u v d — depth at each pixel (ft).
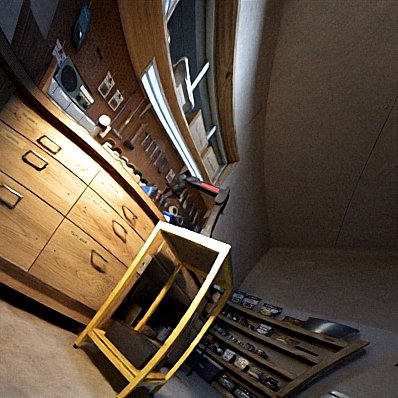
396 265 8.317
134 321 5.428
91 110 4.092
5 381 1.634
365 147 6.228
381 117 5.746
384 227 7.840
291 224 8.960
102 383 2.733
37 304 4.360
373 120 5.813
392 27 4.864
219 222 7.671
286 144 6.647
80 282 3.433
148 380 2.607
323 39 5.172
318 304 8.719
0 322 2.618
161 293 4.027
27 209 2.709
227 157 6.838
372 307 8.074
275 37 5.310
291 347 7.718
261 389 7.732
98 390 2.466
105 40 3.518
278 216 8.895
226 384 8.642
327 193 7.406
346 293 8.504
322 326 7.735
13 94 2.009
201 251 2.798
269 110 6.193
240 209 8.006
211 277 2.146
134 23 3.618
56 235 2.996
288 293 9.405
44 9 3.306
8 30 3.205
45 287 3.354
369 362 7.604
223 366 9.942
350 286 8.547
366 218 7.743
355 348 7.052
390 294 8.047
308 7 4.991
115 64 3.891
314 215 8.219
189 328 5.731
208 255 2.702
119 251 3.490
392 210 7.318
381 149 6.187
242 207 8.009
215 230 7.732
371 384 7.432
